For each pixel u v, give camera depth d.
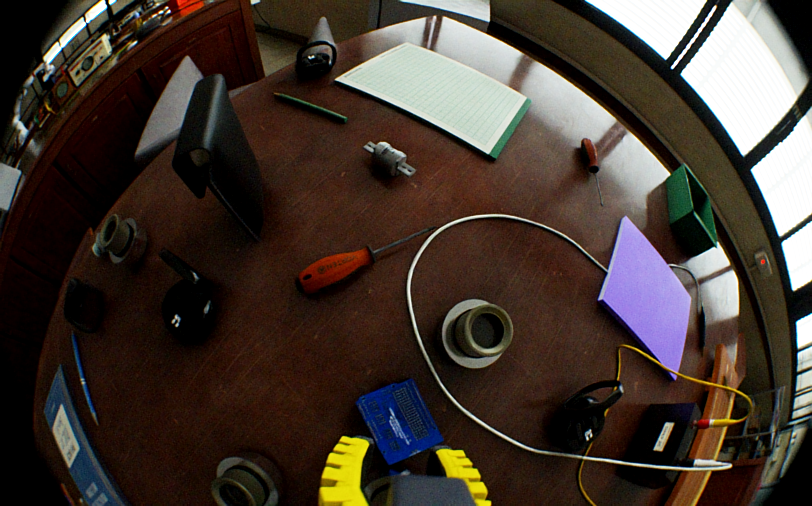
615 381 0.188
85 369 0.126
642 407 0.230
